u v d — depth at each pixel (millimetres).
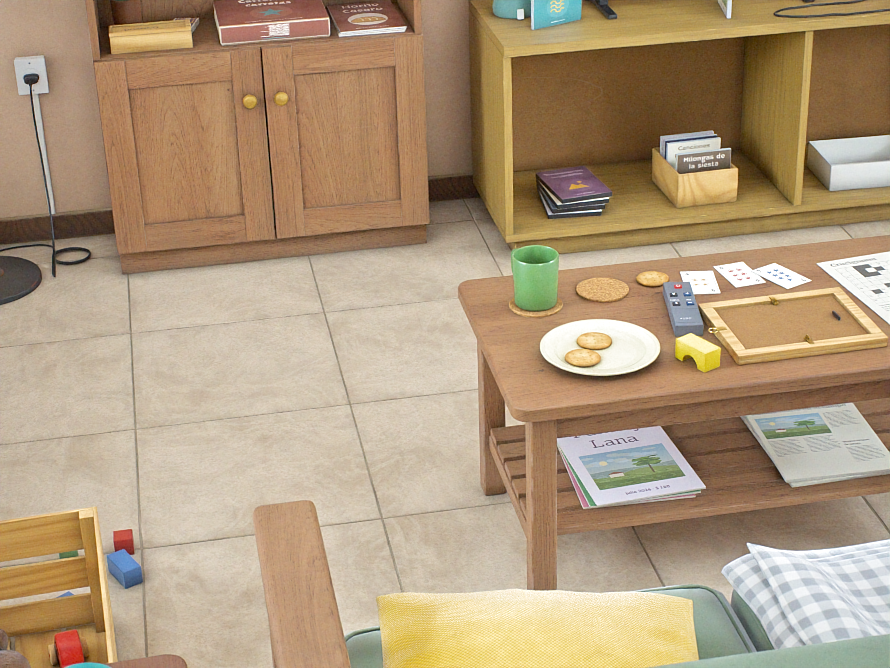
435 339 3862
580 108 4494
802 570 2137
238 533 3181
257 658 2845
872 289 3038
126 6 4068
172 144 4066
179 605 2985
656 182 4421
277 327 3940
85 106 4297
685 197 4278
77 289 4158
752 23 4048
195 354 3832
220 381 3715
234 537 3173
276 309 4025
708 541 3111
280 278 4178
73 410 3620
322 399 3629
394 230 4306
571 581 3013
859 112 4650
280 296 4087
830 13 4081
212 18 4222
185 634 2909
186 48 4009
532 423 2741
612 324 2917
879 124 4677
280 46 4008
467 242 4337
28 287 4142
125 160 4054
